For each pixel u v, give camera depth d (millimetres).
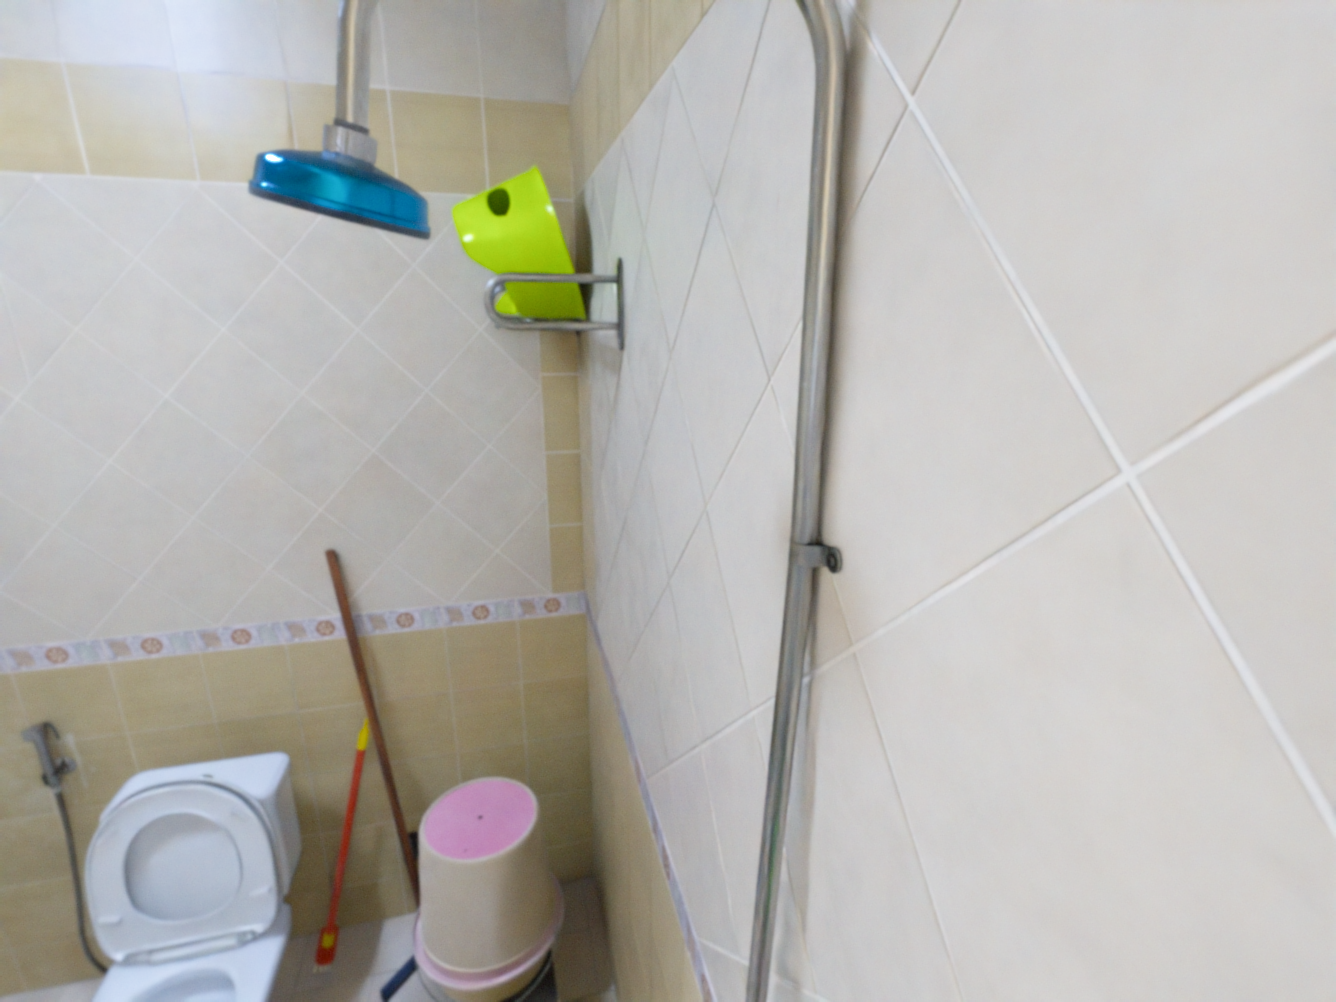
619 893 1578
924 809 335
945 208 290
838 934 440
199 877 1485
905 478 332
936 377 303
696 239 645
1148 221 201
